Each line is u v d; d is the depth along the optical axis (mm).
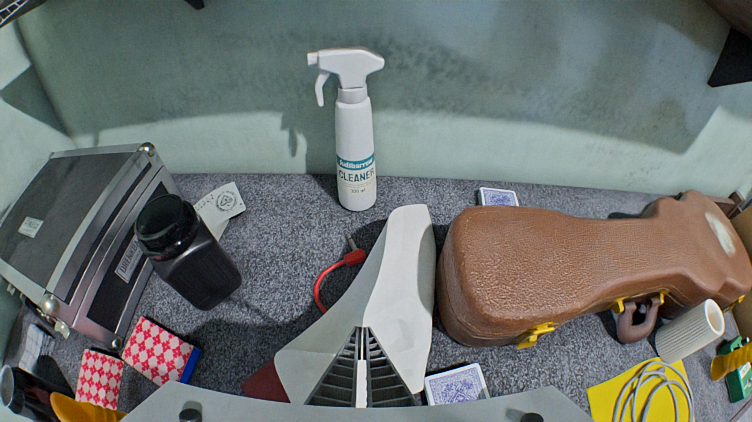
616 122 381
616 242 280
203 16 276
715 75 251
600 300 270
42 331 214
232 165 480
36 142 295
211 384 254
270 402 63
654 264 257
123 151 312
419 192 467
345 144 345
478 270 257
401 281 326
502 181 494
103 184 267
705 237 281
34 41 204
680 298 264
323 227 413
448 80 360
